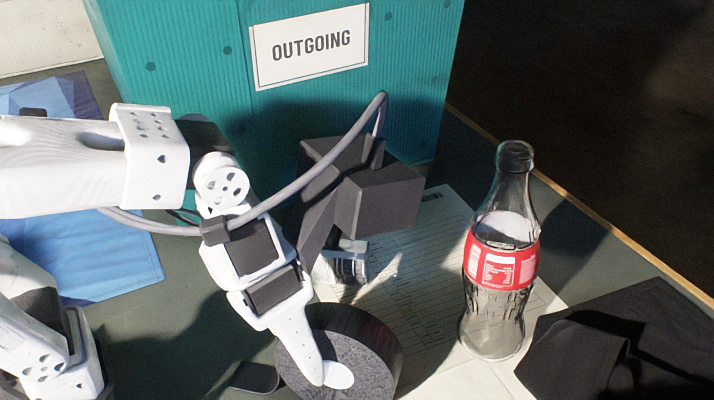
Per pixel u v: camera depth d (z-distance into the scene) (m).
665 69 2.692
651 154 2.167
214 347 0.498
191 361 0.487
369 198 0.336
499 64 2.778
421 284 0.548
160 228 0.318
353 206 0.337
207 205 0.341
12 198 0.265
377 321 0.413
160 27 0.475
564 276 0.552
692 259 1.740
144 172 0.295
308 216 0.357
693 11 3.216
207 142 0.320
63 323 0.338
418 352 0.488
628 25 3.093
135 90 0.496
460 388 0.460
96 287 0.555
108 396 0.357
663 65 2.724
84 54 0.936
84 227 0.623
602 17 3.187
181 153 0.301
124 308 0.534
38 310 0.335
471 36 3.039
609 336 0.458
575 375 0.445
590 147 2.214
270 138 0.584
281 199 0.309
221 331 0.511
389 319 0.516
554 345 0.466
